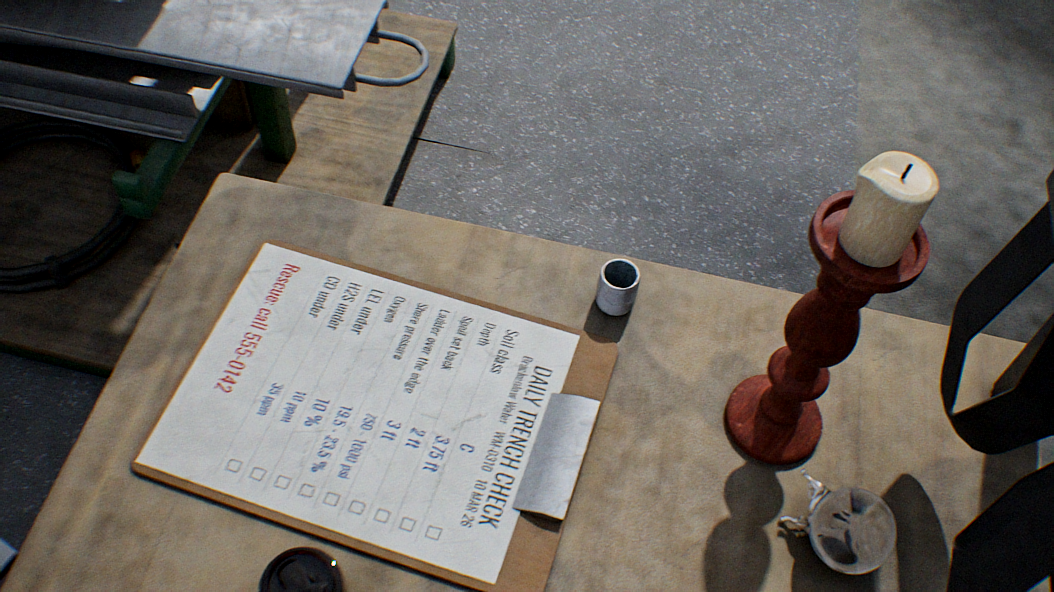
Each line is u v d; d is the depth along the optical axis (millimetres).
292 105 1982
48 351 1620
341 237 837
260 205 851
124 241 1739
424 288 808
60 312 1662
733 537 704
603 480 723
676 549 696
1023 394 616
